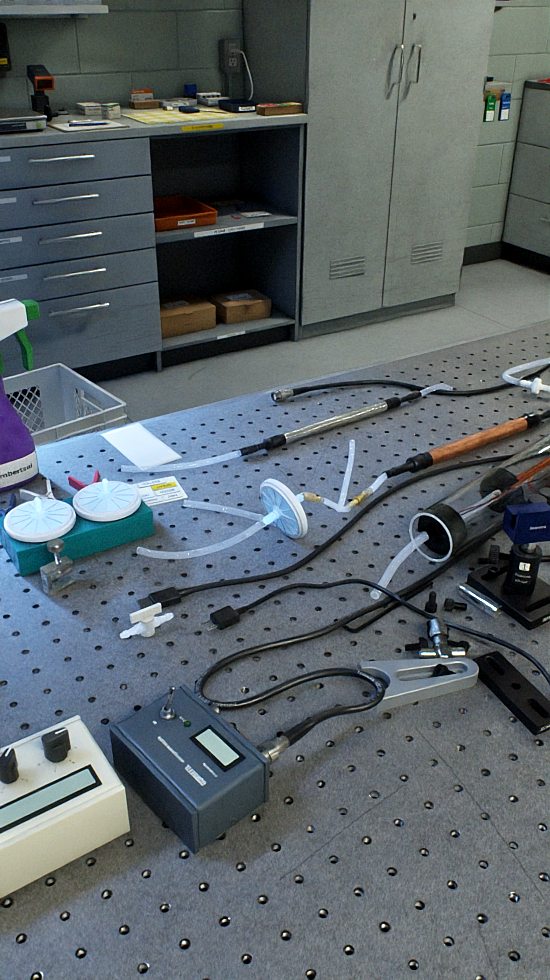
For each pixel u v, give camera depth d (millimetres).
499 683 629
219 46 3373
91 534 766
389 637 686
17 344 2964
